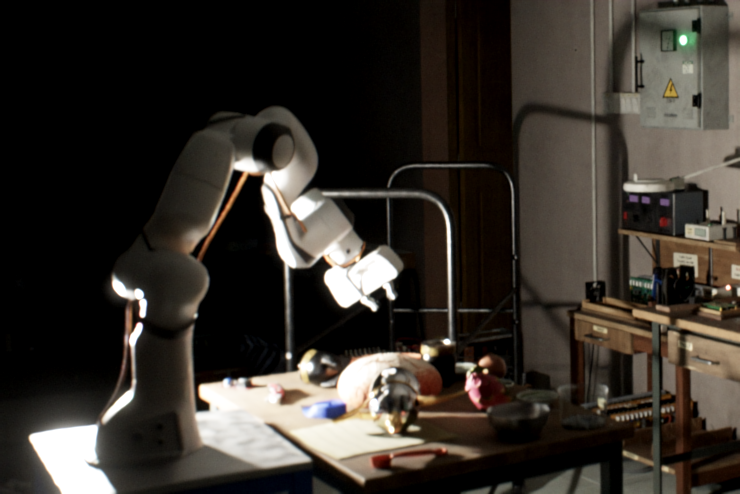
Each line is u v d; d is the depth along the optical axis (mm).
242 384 3171
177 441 2511
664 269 4497
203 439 2627
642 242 5738
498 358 3177
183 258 2463
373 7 7834
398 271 3091
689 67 5165
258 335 7792
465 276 7559
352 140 8173
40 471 2557
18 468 5032
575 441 2716
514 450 2631
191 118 10736
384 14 7717
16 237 8348
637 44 5697
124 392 6768
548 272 6380
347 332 7217
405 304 7452
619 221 5872
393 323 4981
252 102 9347
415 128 7463
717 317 4303
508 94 7769
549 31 6267
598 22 5930
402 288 7397
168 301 2447
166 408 2506
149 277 2460
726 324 4214
